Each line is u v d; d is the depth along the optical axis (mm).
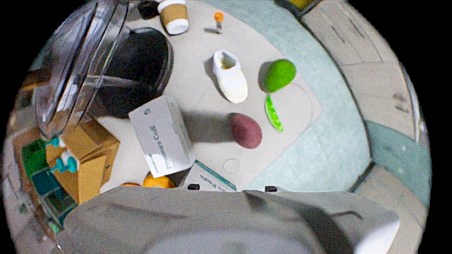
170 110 211
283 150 299
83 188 207
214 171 329
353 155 1009
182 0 96
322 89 769
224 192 85
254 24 566
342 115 840
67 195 1191
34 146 554
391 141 426
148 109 208
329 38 366
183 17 129
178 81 237
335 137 953
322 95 796
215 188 269
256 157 311
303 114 255
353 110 784
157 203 67
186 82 239
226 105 261
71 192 216
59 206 967
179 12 117
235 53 204
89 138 200
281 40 616
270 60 205
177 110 248
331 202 60
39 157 646
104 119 269
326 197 67
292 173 1153
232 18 155
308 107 245
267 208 62
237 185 347
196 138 296
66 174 224
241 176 335
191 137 295
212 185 270
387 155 567
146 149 244
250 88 241
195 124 281
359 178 1138
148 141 236
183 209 62
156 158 251
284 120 267
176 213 57
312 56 634
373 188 820
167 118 216
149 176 315
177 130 228
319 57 620
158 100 201
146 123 219
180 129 245
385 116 372
